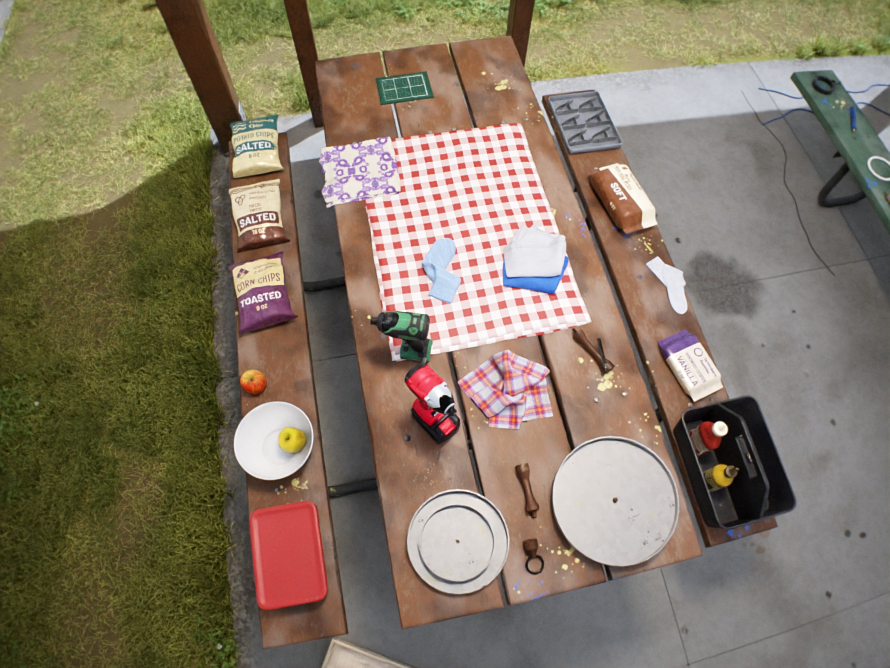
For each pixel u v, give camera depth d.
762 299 2.427
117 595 1.892
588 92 2.276
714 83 3.004
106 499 2.035
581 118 2.247
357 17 3.181
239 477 2.077
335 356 2.288
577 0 3.275
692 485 1.630
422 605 1.220
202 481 2.075
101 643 1.821
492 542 1.272
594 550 1.252
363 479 2.083
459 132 1.791
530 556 1.253
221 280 2.429
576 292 1.554
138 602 1.872
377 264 1.582
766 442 1.603
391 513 1.304
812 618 1.874
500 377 1.447
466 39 3.116
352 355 2.293
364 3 3.214
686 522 1.299
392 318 1.319
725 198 2.660
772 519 1.597
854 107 2.316
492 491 1.328
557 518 1.265
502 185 1.706
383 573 1.945
